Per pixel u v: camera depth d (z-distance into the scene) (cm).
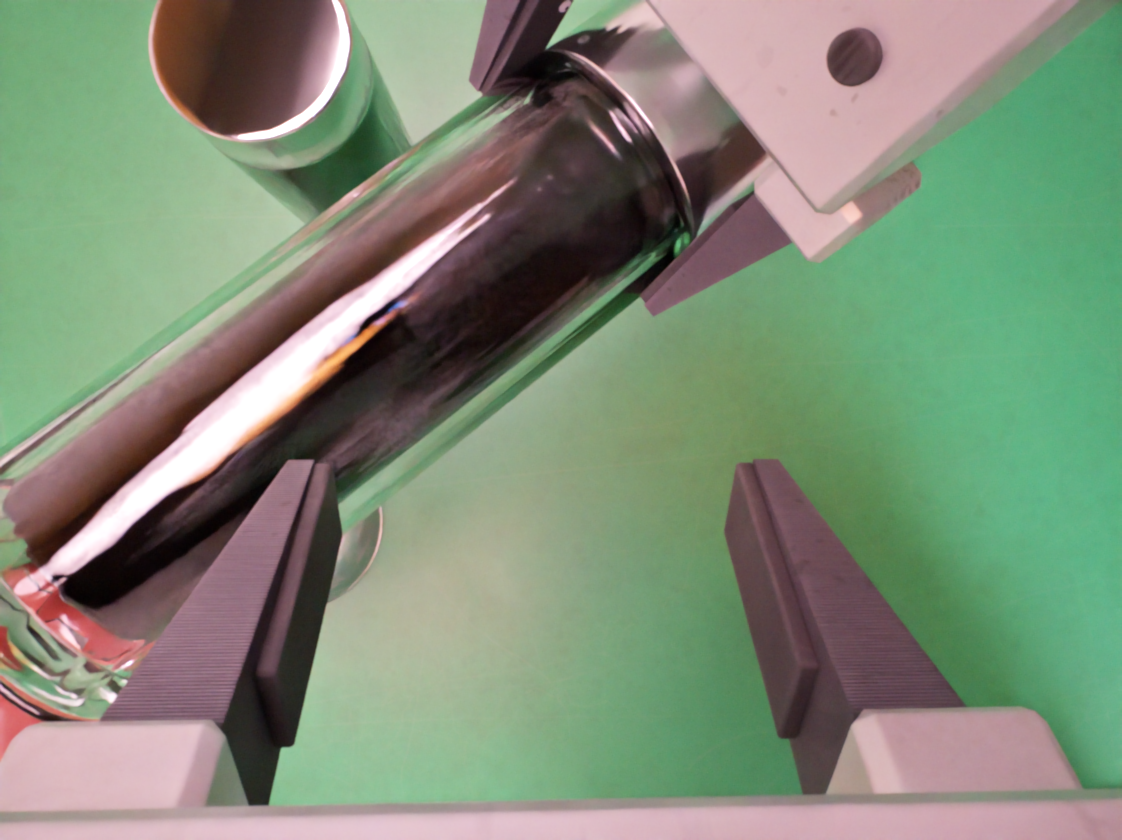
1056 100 36.7
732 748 35.7
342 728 35.7
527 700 35.8
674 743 35.7
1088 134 36.6
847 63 9.8
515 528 36.0
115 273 36.4
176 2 20.9
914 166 13.9
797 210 13.2
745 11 10.5
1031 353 36.3
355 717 35.7
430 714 35.7
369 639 35.8
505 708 35.7
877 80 9.9
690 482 36.1
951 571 36.0
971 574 36.0
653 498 36.1
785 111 10.8
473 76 17.2
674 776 35.7
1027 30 8.7
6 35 36.7
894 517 36.0
